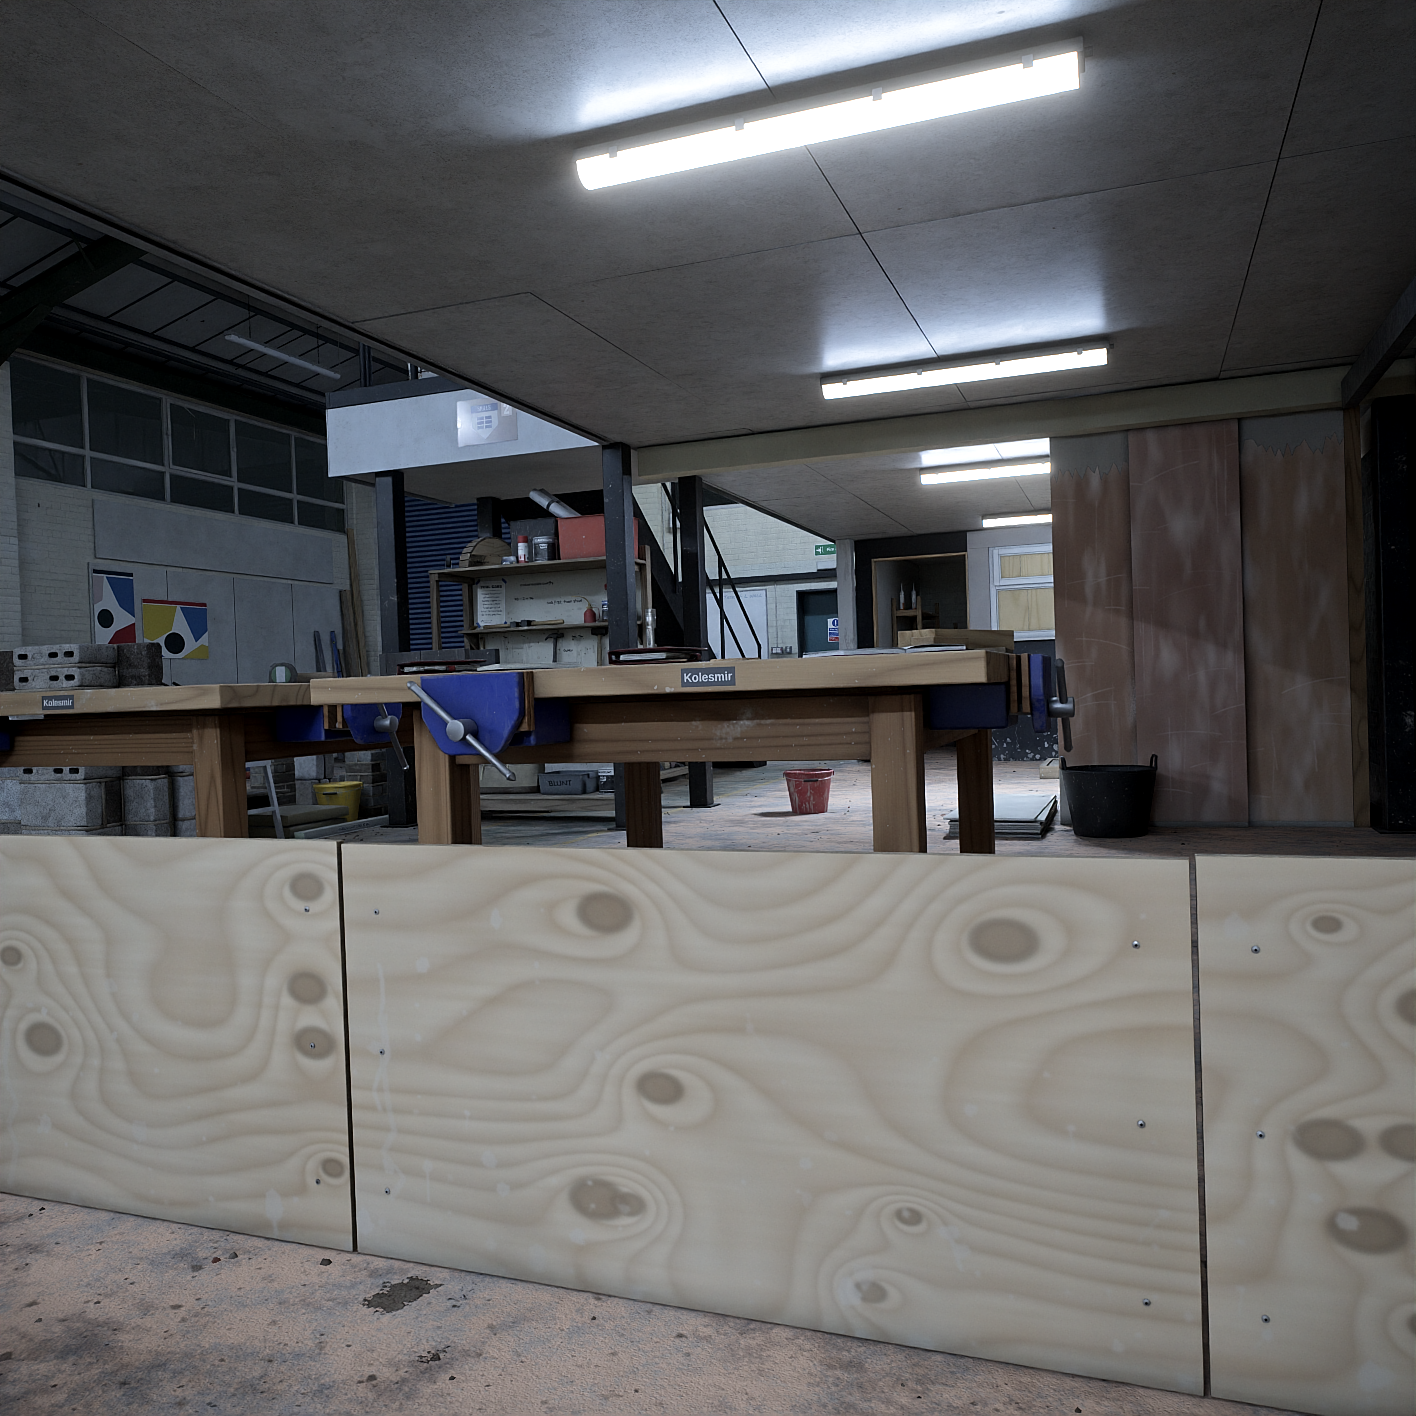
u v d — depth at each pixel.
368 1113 1.647
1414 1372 1.191
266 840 1.696
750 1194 1.444
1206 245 3.880
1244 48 2.656
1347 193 3.496
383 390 7.051
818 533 10.965
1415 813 5.413
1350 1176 1.207
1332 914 1.206
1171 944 1.261
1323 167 3.308
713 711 1.836
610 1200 1.514
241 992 1.721
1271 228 3.754
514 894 1.552
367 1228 1.653
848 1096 1.395
